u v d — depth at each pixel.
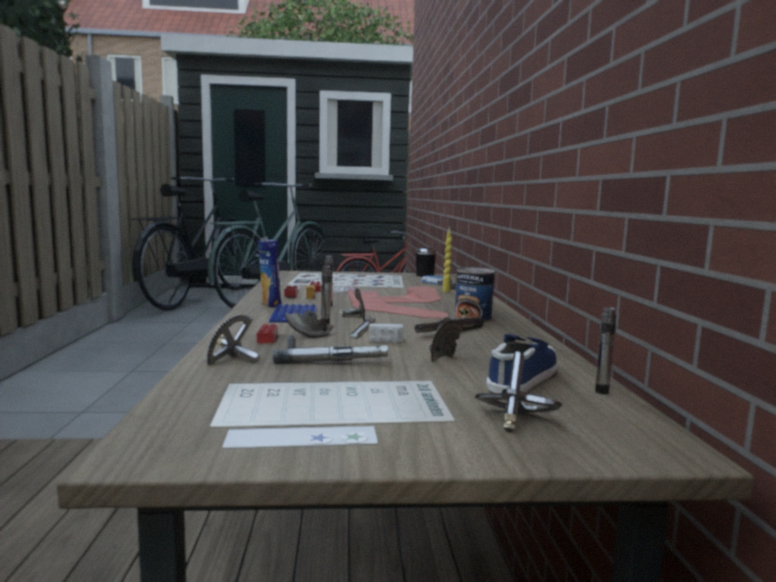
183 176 5.678
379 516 1.770
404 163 5.812
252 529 1.704
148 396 0.762
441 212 2.754
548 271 1.287
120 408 2.610
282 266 5.055
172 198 5.657
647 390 0.860
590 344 1.062
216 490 0.546
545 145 1.320
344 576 1.489
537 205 1.369
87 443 2.219
